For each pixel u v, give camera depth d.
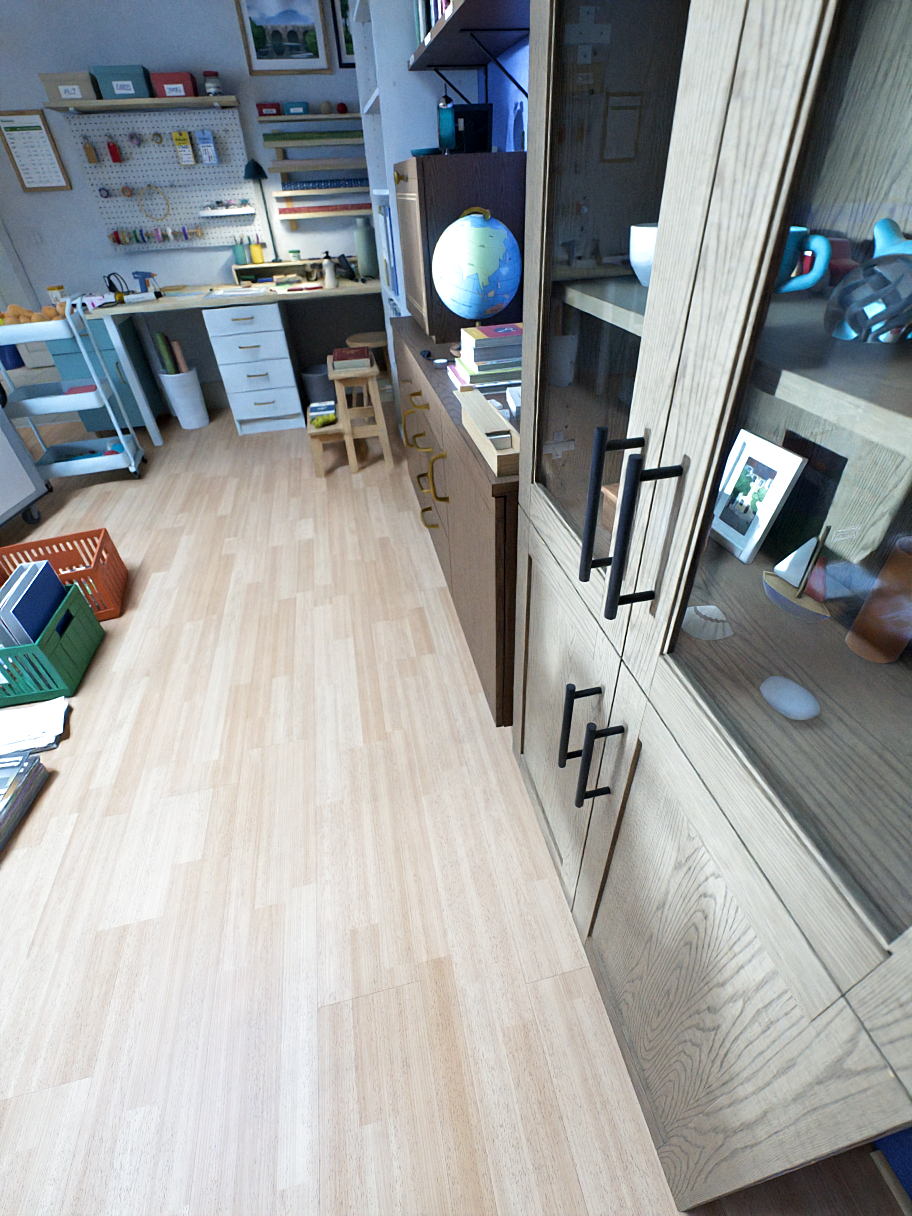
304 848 1.236
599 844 0.804
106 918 1.131
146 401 3.146
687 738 0.502
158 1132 0.867
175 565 2.206
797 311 0.507
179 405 3.388
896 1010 0.317
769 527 0.704
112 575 1.970
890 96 0.537
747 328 0.348
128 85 2.668
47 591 1.623
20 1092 0.912
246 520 2.485
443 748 1.439
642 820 0.654
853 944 0.342
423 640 1.783
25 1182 0.827
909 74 0.517
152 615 1.949
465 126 1.577
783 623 0.640
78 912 1.143
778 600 0.652
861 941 0.335
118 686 1.671
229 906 1.141
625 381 0.820
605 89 0.606
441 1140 0.847
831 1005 0.373
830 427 0.673
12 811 1.298
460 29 1.269
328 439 2.729
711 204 0.355
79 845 1.262
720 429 0.391
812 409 0.345
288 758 1.434
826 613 0.616
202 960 1.062
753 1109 0.495
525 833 1.243
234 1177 0.823
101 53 2.706
